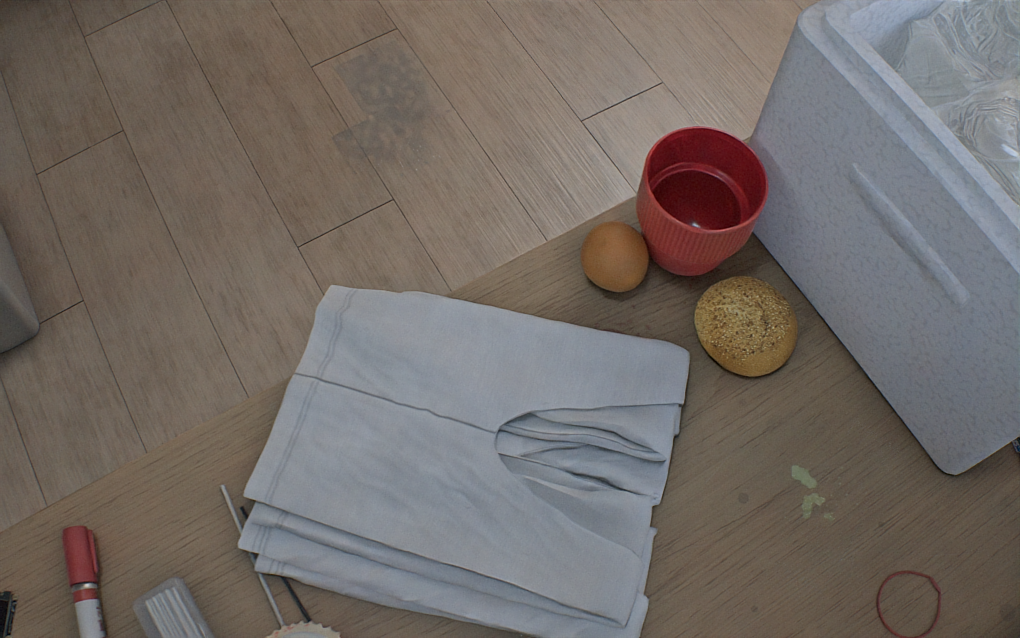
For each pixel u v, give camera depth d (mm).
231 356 1467
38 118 1659
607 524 608
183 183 1601
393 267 1539
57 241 1548
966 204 497
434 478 618
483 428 629
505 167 1625
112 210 1576
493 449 623
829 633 599
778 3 1808
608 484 634
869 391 673
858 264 617
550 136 1655
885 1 553
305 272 1532
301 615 599
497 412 634
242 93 1685
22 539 612
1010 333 510
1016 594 609
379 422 632
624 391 648
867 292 623
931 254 538
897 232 556
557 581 590
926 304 570
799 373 679
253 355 1469
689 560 620
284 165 1619
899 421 664
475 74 1710
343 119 1664
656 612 605
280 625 595
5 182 1598
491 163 1628
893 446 656
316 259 1543
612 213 732
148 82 1695
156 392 1438
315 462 623
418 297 673
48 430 1405
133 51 1727
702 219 715
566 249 717
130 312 1495
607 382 653
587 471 628
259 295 1513
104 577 603
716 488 641
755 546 624
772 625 602
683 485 642
